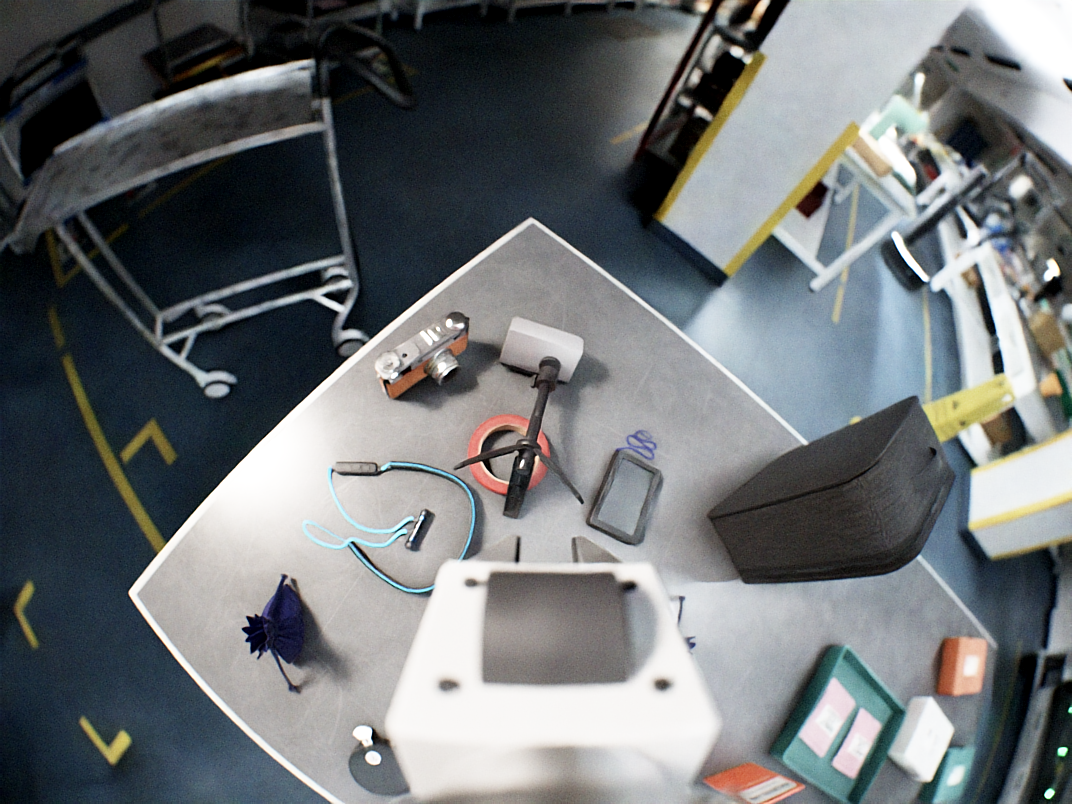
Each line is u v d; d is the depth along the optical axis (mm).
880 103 1022
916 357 2540
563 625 90
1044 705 1205
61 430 878
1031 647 1757
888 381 2264
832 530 367
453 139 2050
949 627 618
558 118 2408
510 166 2058
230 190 1535
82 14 637
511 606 93
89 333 1056
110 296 689
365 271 1557
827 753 442
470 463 415
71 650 585
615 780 59
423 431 527
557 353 565
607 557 177
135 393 1066
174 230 1365
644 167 2399
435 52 2498
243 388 1226
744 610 534
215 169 1560
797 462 519
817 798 401
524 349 564
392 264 1605
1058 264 4020
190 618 332
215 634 337
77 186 427
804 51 1065
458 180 1912
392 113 2040
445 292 625
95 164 457
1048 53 1512
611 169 2286
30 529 673
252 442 1167
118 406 1021
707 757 420
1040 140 2641
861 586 603
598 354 652
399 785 311
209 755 665
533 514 521
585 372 632
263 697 324
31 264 998
